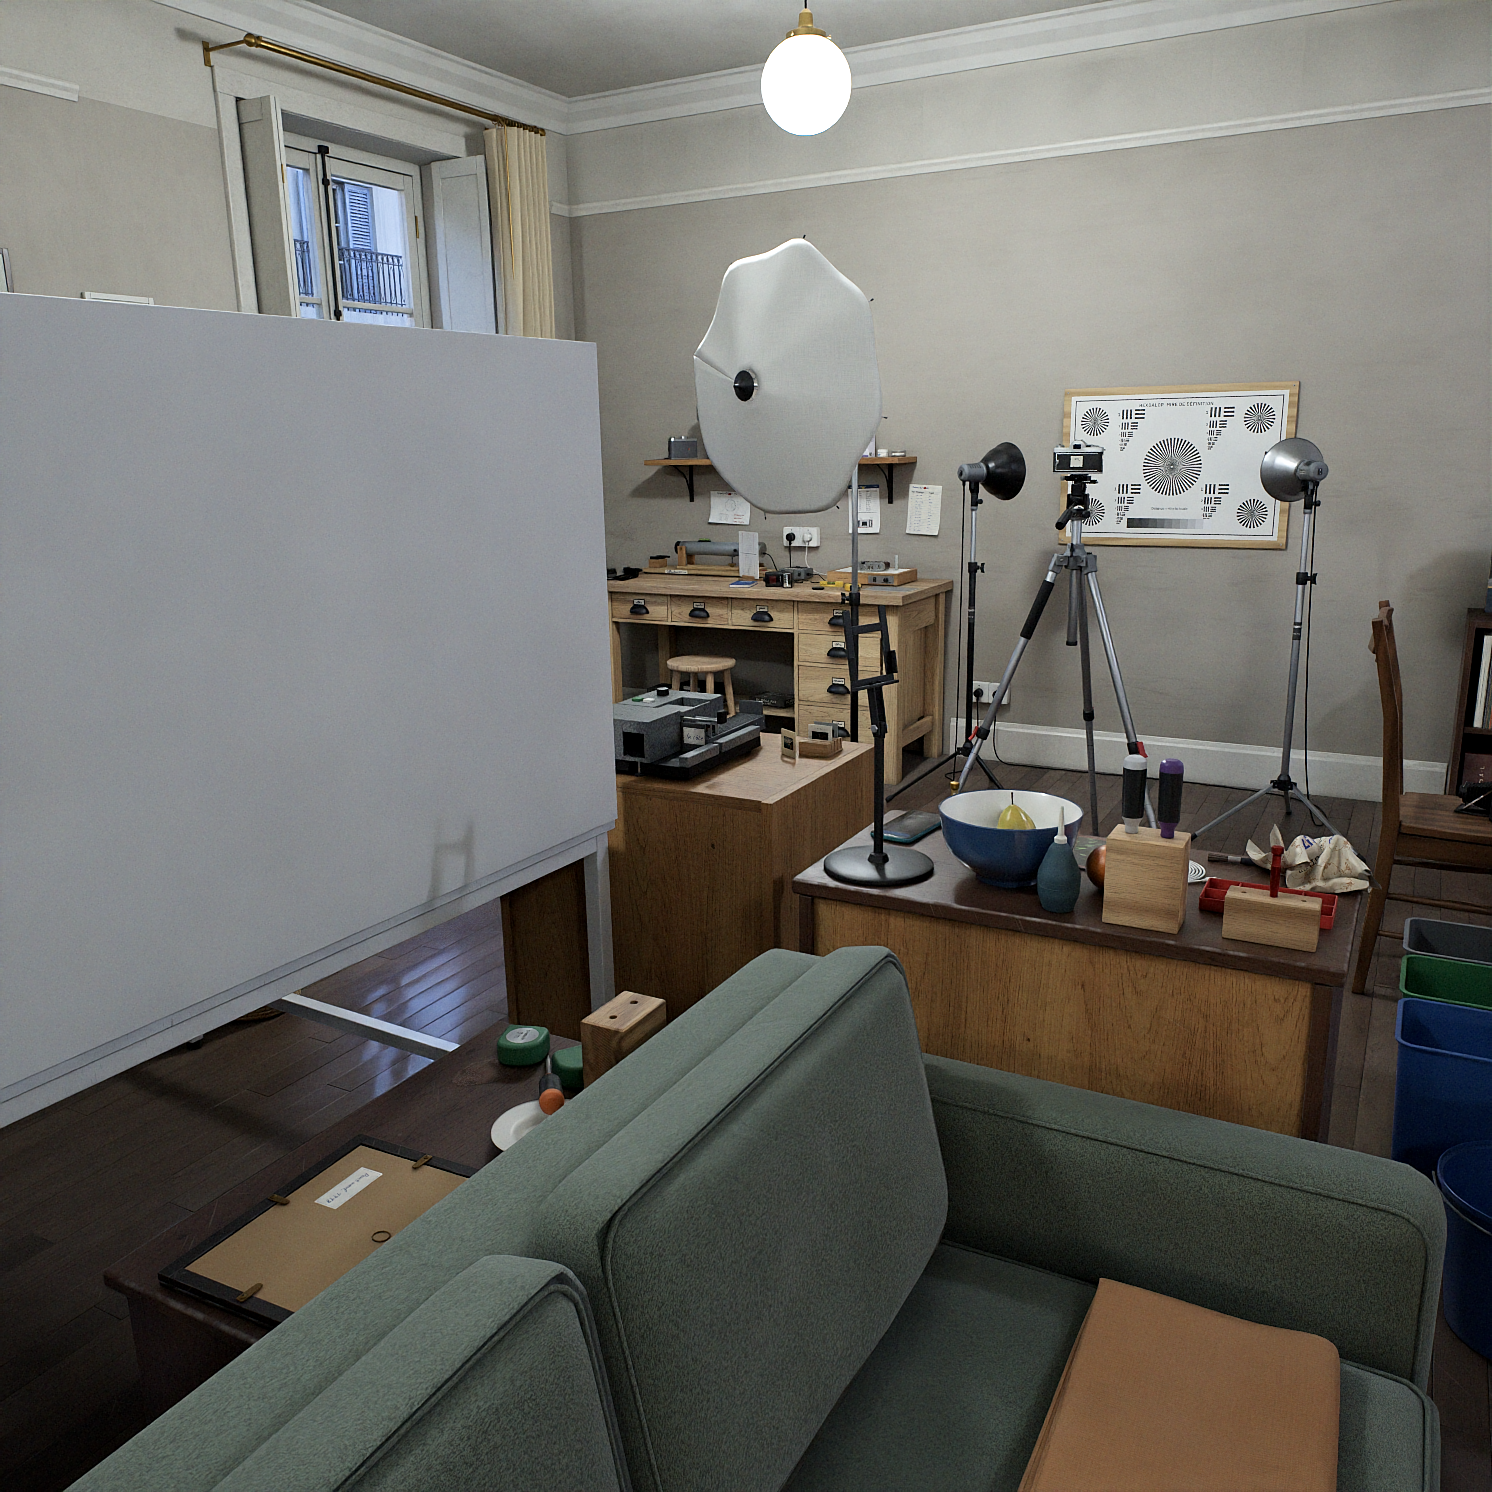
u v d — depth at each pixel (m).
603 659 2.100
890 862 1.806
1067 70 4.729
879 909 1.735
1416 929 2.689
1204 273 4.655
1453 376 4.349
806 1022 1.291
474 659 1.833
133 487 1.351
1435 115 4.212
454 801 1.829
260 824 1.540
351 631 1.630
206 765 1.466
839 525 5.586
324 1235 1.238
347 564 1.612
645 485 6.028
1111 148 4.708
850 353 3.242
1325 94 4.349
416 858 1.775
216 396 1.425
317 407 1.546
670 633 6.059
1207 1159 1.414
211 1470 0.796
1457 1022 2.279
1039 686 5.305
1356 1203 1.338
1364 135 4.321
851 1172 1.267
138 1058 1.448
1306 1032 1.491
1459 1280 1.928
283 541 1.524
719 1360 1.041
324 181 4.872
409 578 1.707
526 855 1.983
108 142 3.887
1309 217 4.453
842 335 3.239
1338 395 4.531
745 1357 1.075
